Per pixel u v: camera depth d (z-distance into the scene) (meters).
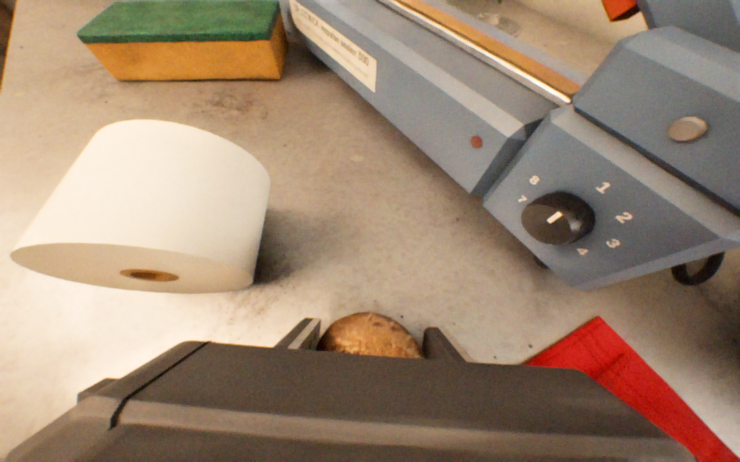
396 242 0.164
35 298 0.139
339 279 0.150
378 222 0.171
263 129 0.215
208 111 0.226
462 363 0.061
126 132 0.101
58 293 0.141
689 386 0.125
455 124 0.149
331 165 0.196
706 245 0.082
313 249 0.159
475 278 0.153
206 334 0.133
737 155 0.066
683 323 0.142
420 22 0.172
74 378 0.120
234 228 0.106
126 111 0.223
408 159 0.202
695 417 0.117
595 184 0.101
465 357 0.087
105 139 0.100
